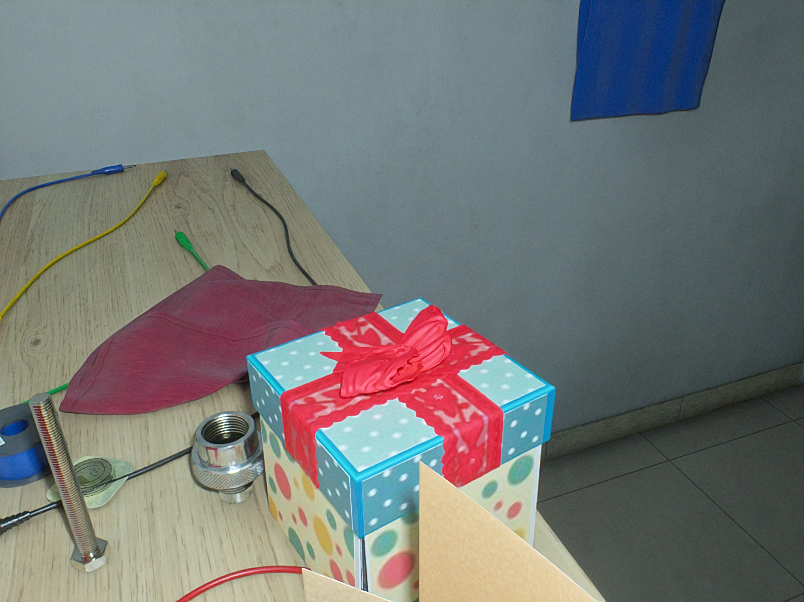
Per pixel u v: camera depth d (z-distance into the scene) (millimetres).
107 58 948
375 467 277
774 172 1531
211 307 570
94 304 617
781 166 1531
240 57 1011
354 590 176
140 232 759
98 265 687
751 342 1779
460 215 1275
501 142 1238
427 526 226
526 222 1339
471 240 1310
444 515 216
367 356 337
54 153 976
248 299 585
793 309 1782
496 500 336
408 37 1090
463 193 1256
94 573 362
